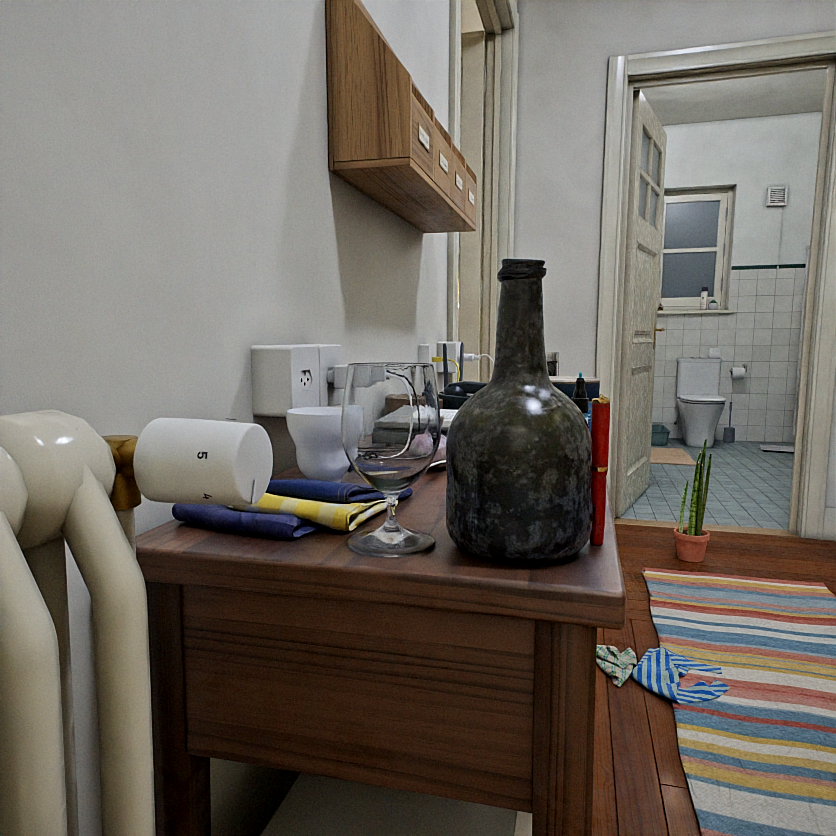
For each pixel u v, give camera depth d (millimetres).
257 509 585
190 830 576
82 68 521
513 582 455
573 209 3392
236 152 745
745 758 1566
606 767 1537
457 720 498
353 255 1126
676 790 1465
